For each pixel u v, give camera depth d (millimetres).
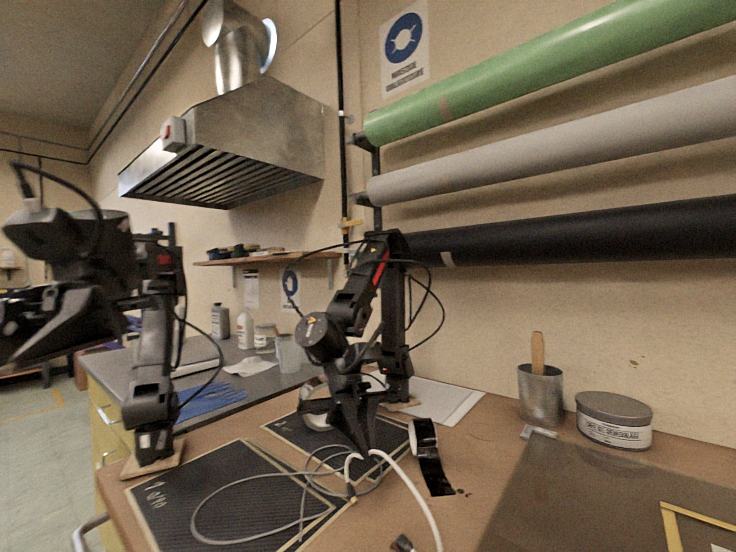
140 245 452
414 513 433
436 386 878
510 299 799
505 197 797
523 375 675
